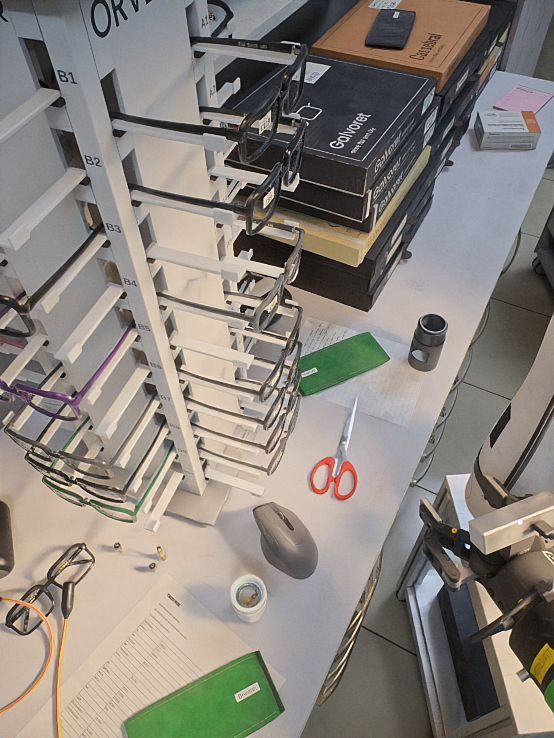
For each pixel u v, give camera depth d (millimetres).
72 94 365
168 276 538
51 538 809
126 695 686
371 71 992
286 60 451
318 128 850
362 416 926
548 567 535
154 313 532
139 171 445
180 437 696
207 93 514
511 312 2206
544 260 2214
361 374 978
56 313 579
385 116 878
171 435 702
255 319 510
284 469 869
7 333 432
